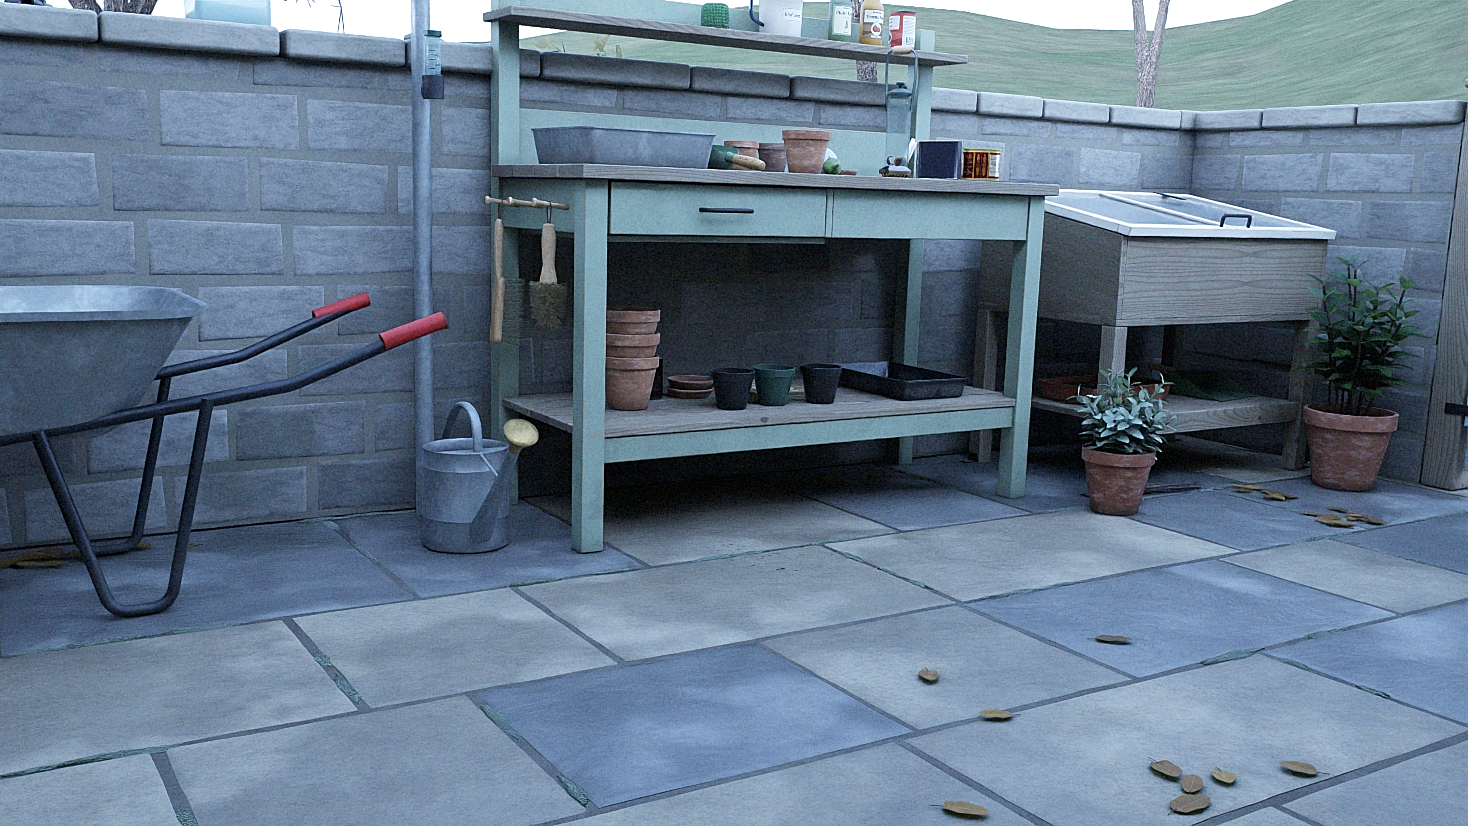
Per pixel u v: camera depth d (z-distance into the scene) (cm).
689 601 262.5
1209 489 384.1
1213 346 461.2
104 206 283.4
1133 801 180.0
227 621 241.6
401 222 318.3
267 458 310.2
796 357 386.8
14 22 266.2
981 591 275.3
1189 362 470.6
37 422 231.4
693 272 363.8
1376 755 198.1
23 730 191.6
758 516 334.4
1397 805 181.7
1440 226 390.2
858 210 320.2
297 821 167.0
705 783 182.1
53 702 202.1
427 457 291.0
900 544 311.3
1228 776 187.6
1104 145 440.3
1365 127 408.3
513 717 201.9
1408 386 401.9
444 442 303.5
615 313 311.8
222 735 192.7
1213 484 391.9
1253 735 204.4
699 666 226.5
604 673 221.7
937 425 345.7
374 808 171.1
